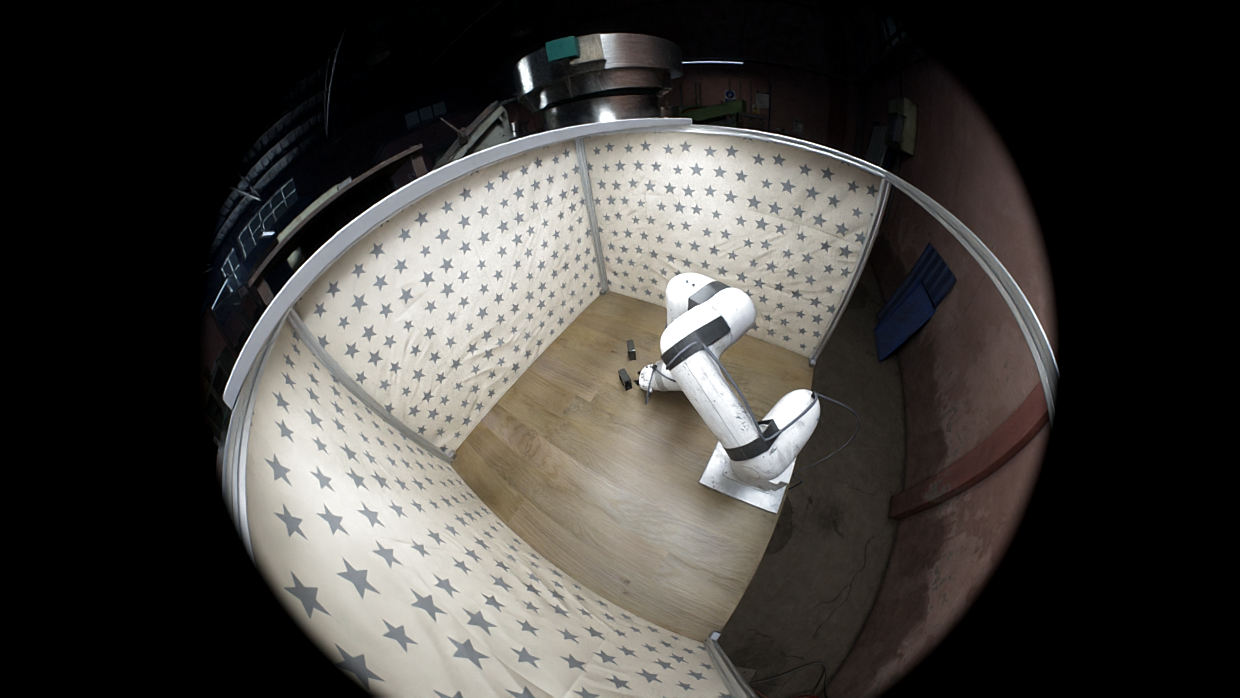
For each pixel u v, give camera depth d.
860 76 1.285
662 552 0.448
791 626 0.590
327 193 0.434
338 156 2.967
